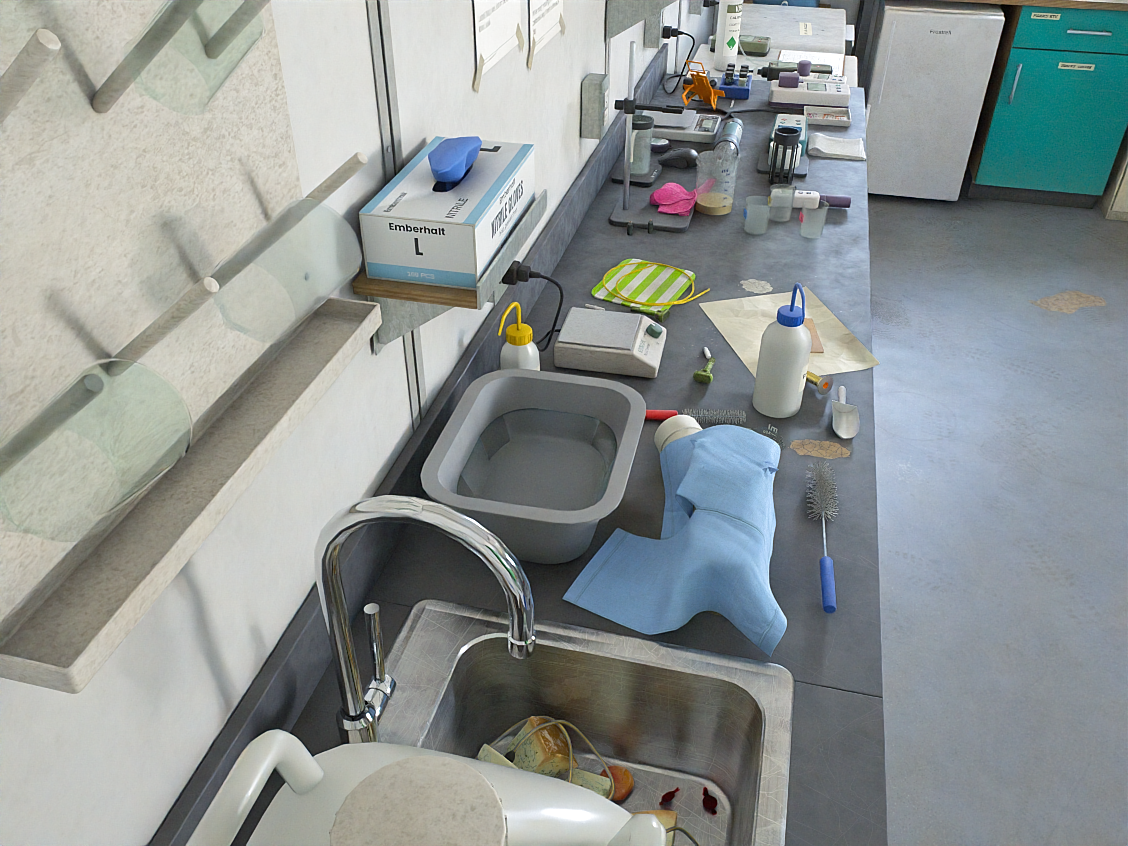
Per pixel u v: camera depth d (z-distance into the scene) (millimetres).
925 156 4262
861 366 1569
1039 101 4117
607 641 1083
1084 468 2809
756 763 980
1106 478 2771
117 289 633
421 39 1103
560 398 1329
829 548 1214
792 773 948
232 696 894
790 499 1293
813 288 1796
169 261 683
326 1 876
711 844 1067
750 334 1652
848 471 1344
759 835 892
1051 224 4243
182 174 683
